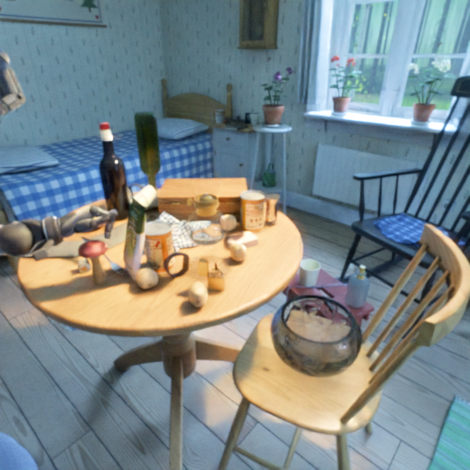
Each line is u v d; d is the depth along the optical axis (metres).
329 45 2.405
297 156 2.856
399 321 1.763
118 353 1.578
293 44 2.543
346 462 0.852
